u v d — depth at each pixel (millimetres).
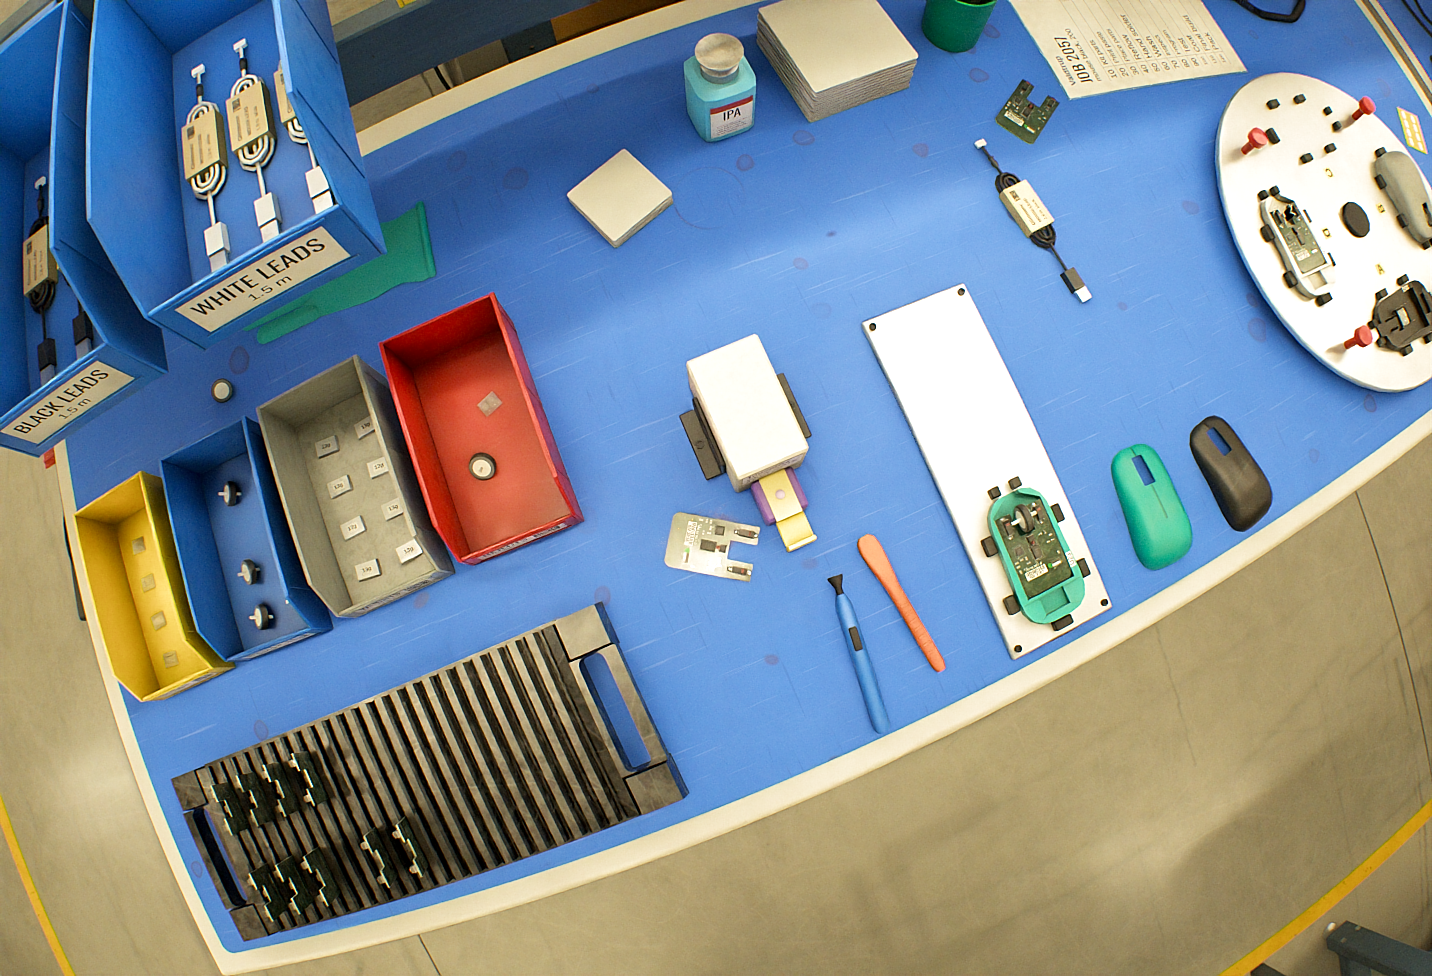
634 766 698
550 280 770
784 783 698
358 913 667
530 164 792
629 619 719
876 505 737
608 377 755
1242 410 755
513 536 689
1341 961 1346
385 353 681
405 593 708
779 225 781
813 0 767
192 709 697
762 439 670
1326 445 750
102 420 746
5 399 429
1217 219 791
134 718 693
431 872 660
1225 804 1514
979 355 753
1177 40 832
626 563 727
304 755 648
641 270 772
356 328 763
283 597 714
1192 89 821
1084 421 751
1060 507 721
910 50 757
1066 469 744
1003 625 712
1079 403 754
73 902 1428
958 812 1521
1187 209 792
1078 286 766
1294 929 1451
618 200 768
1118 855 1500
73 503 732
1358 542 1611
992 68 817
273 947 658
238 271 416
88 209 356
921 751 1542
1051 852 1504
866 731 704
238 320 460
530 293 768
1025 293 772
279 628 709
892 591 716
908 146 798
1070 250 781
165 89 487
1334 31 854
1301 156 770
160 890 1453
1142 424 751
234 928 657
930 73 814
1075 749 1540
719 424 671
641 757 699
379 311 765
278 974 1431
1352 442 751
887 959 1467
